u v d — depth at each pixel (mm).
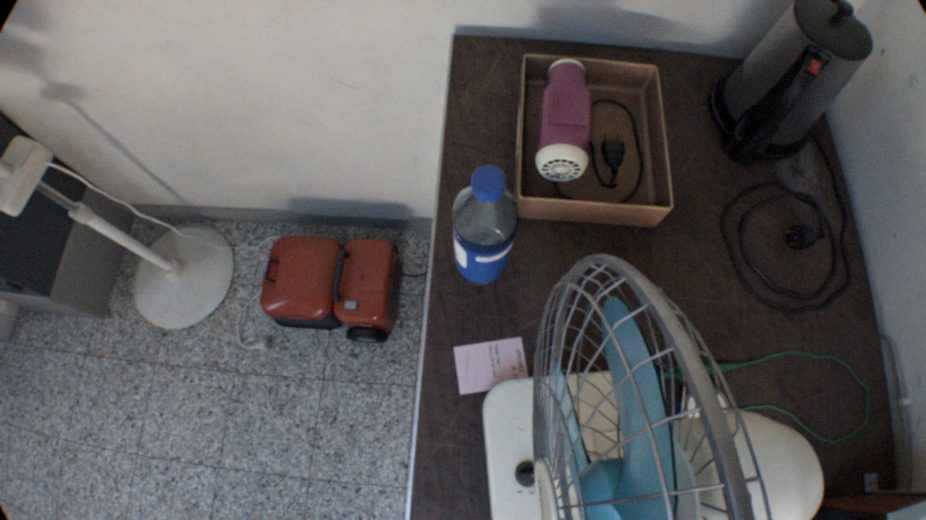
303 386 1419
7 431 1339
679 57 752
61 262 1284
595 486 271
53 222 1243
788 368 573
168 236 1559
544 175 610
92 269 1419
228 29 795
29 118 1043
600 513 262
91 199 1394
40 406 1377
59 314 1476
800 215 651
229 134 1121
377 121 1048
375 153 1175
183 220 1615
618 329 267
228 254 1548
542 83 723
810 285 613
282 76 916
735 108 657
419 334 1477
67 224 1300
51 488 1286
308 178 1318
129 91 960
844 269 621
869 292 609
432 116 1020
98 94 967
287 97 980
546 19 751
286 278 1315
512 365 576
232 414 1387
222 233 1597
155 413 1383
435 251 629
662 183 622
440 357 580
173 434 1362
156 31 794
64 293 1300
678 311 206
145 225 1609
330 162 1229
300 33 805
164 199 1497
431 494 525
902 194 574
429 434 548
